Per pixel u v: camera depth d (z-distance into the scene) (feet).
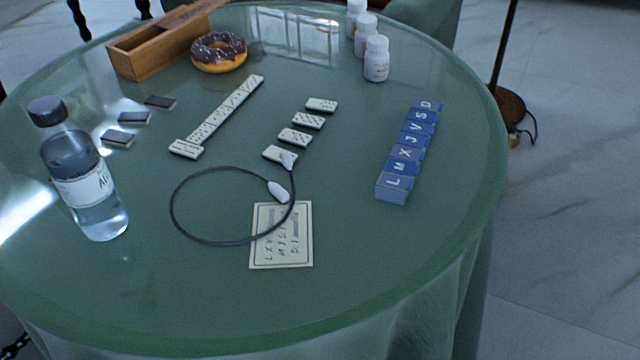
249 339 1.665
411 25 3.867
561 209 5.196
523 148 5.912
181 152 2.337
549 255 4.776
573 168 5.638
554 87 6.806
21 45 8.143
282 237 1.981
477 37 7.868
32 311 1.765
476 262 2.701
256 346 1.642
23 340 3.845
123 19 8.714
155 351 1.640
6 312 4.506
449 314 2.147
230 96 2.657
